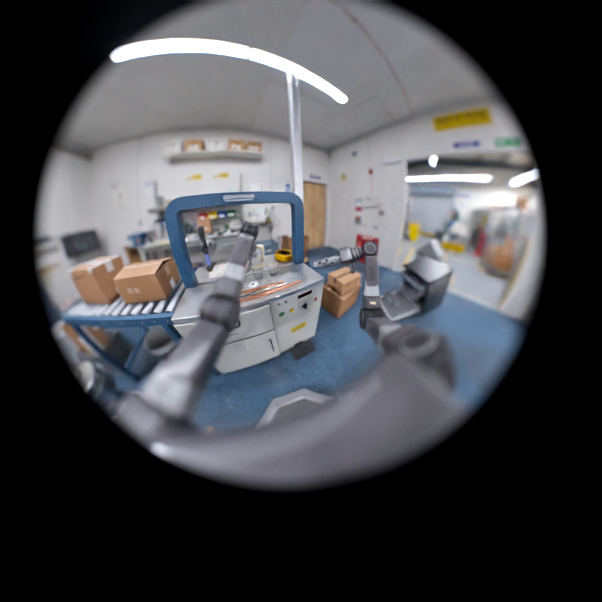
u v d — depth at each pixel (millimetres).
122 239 1007
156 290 345
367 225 2311
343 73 568
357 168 2227
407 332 127
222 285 267
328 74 623
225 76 557
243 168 2005
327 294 1157
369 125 1446
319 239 3481
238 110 1206
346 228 2886
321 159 2819
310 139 2296
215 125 1422
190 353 102
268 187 2347
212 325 180
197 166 1574
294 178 921
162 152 1141
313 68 566
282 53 387
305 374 534
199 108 915
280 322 572
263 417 193
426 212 4206
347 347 708
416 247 2804
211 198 489
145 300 307
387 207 1821
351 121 1466
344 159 2473
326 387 418
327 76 655
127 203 977
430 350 56
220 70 459
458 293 685
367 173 2042
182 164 1419
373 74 459
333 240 3392
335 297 1054
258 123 1635
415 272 826
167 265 463
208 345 130
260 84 787
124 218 988
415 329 118
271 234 2510
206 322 182
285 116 1499
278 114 1437
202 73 413
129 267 300
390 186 1671
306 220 3097
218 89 714
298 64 524
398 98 641
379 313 314
